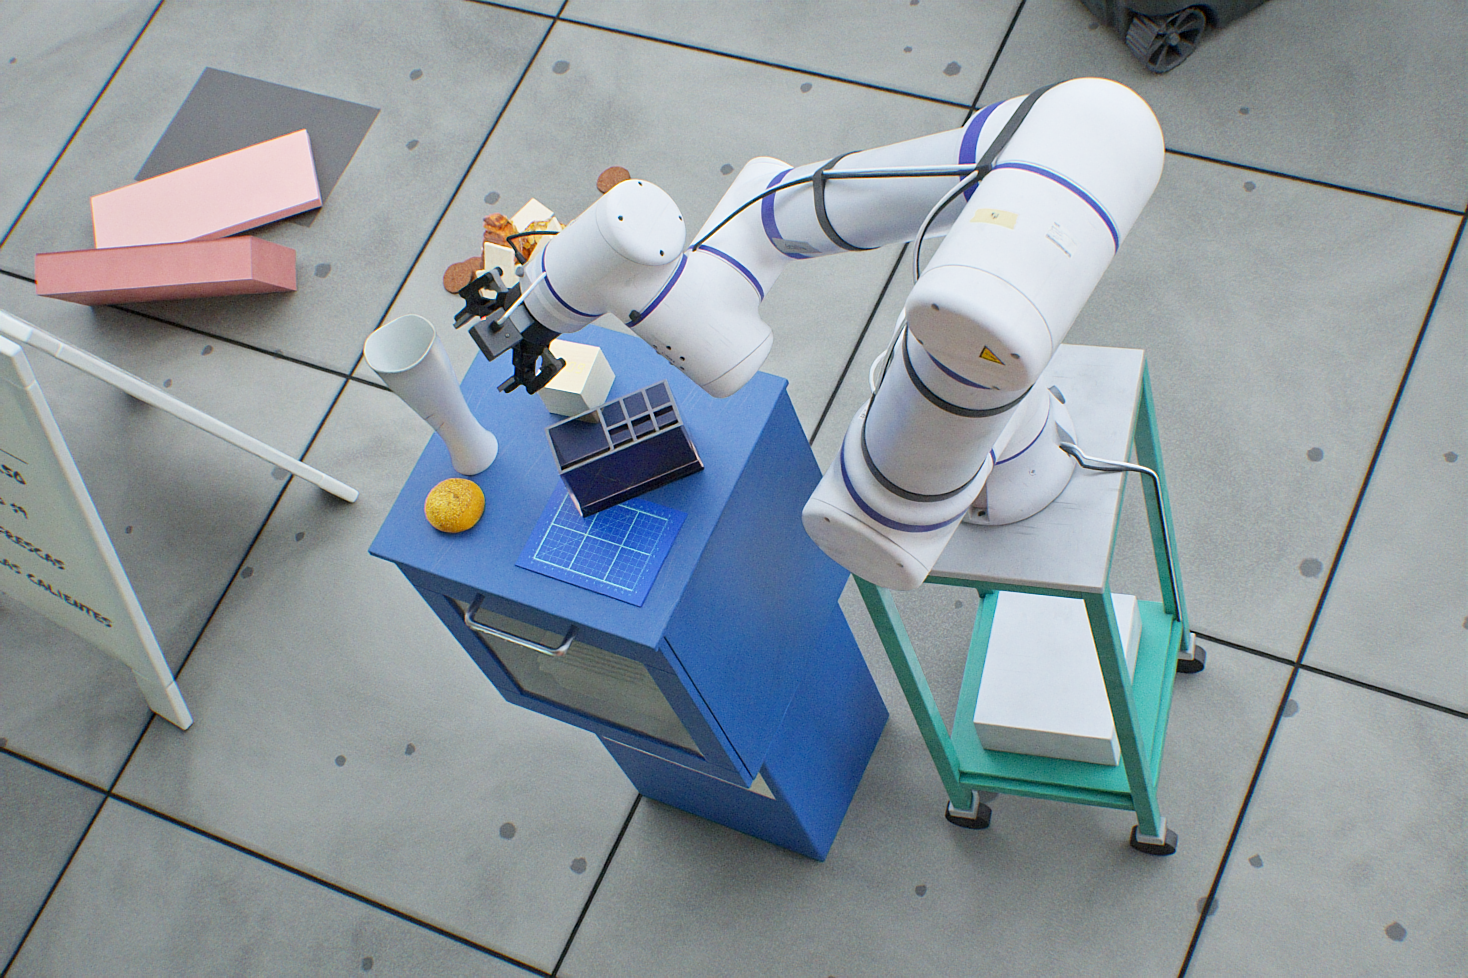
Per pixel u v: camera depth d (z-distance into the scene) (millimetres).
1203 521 3670
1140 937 3366
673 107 4362
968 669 3419
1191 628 3587
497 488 2818
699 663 2812
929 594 3725
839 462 2446
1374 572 3557
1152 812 3258
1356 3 4095
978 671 3395
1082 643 3266
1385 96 3983
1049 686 3246
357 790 3803
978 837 3502
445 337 4224
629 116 4377
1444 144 3906
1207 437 3742
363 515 4073
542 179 4353
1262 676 3518
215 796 3864
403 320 2668
